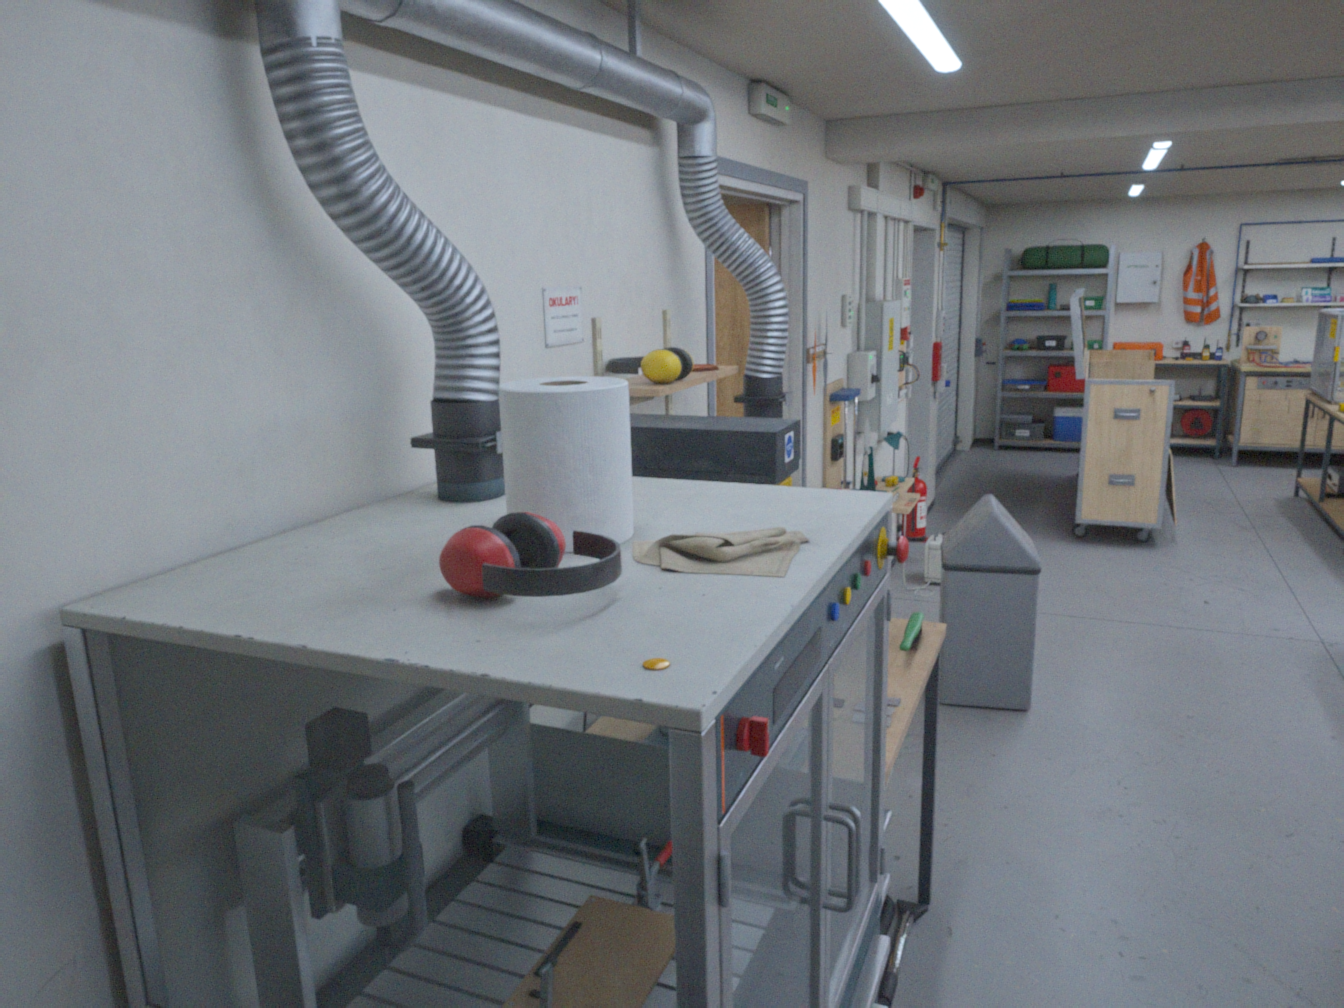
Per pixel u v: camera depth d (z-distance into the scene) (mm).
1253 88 3325
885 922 2704
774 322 2525
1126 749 3690
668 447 1801
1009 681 3994
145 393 1157
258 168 1290
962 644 4007
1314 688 4167
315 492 1425
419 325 1621
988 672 4007
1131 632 4850
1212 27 2501
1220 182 7598
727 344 3847
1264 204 8738
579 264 2111
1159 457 6050
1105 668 4429
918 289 6839
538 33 1624
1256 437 8513
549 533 1061
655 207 2453
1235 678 4287
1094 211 9277
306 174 1237
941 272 7129
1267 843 3074
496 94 1782
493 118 1778
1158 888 2868
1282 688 4175
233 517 1290
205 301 1226
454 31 1449
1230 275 8960
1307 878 2896
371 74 1476
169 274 1176
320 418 1425
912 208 5502
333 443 1453
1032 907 2799
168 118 1161
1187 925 2705
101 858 1143
